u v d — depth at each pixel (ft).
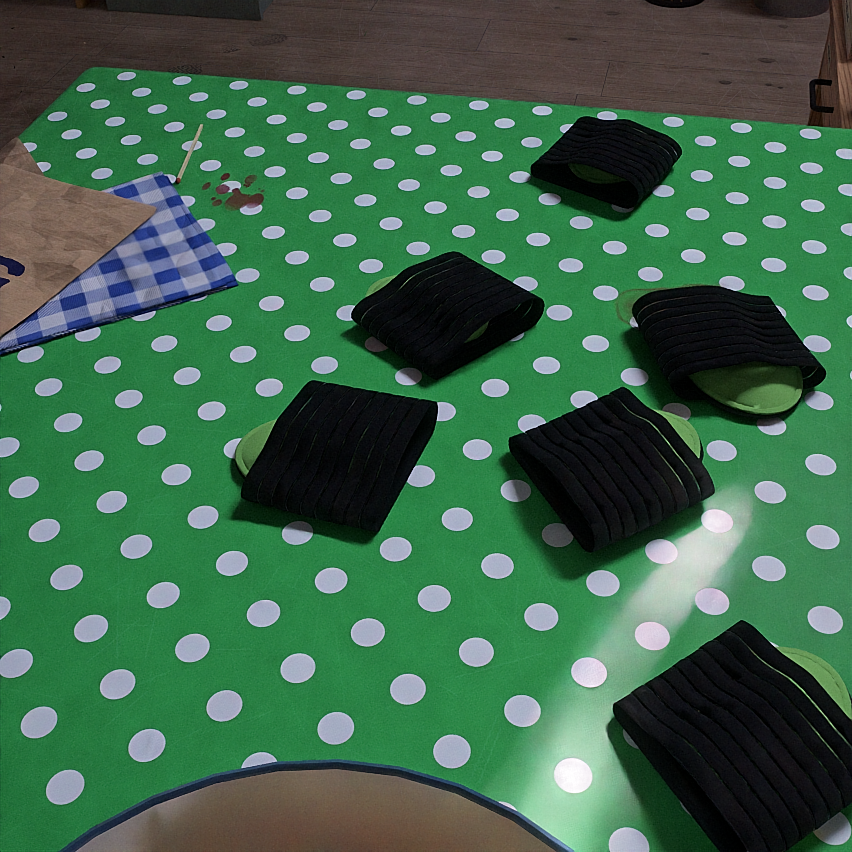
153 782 1.627
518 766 1.628
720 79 8.488
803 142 2.926
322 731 1.681
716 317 2.249
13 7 9.963
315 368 2.308
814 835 1.535
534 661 1.761
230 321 2.435
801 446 2.095
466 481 2.056
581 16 9.416
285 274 2.559
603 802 1.582
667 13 9.408
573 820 1.564
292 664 1.772
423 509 2.008
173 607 1.863
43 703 1.732
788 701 1.595
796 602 1.829
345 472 2.006
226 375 2.301
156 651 1.798
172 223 2.720
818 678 1.680
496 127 3.036
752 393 2.155
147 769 1.643
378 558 1.927
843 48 5.892
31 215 2.745
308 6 9.753
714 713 1.599
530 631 1.804
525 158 2.909
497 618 1.825
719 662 1.688
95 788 1.623
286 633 1.817
